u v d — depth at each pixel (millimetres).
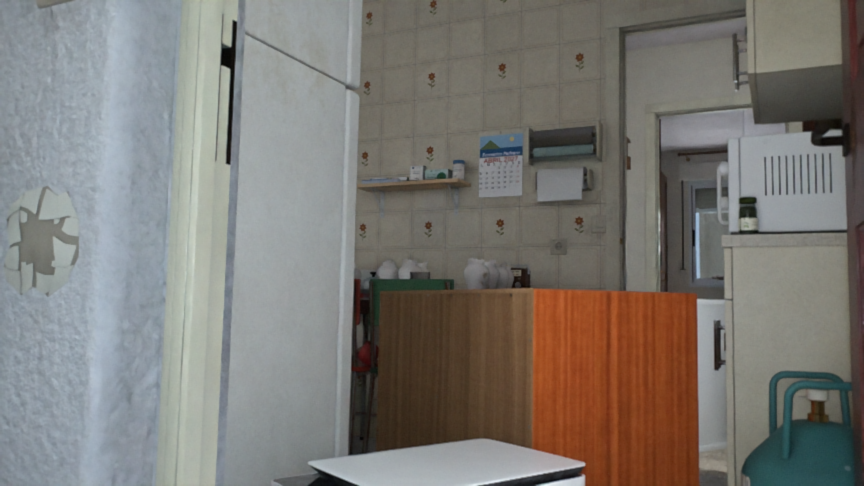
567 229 3422
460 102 3729
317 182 1485
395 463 1117
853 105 1194
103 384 766
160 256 836
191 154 836
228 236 939
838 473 1354
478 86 3692
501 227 3568
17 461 799
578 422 1508
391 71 3927
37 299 809
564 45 3511
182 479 799
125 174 795
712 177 7952
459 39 3764
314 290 1468
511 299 1577
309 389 1446
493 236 3582
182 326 818
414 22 3892
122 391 785
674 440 1603
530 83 3570
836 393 1631
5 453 809
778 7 1757
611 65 3389
